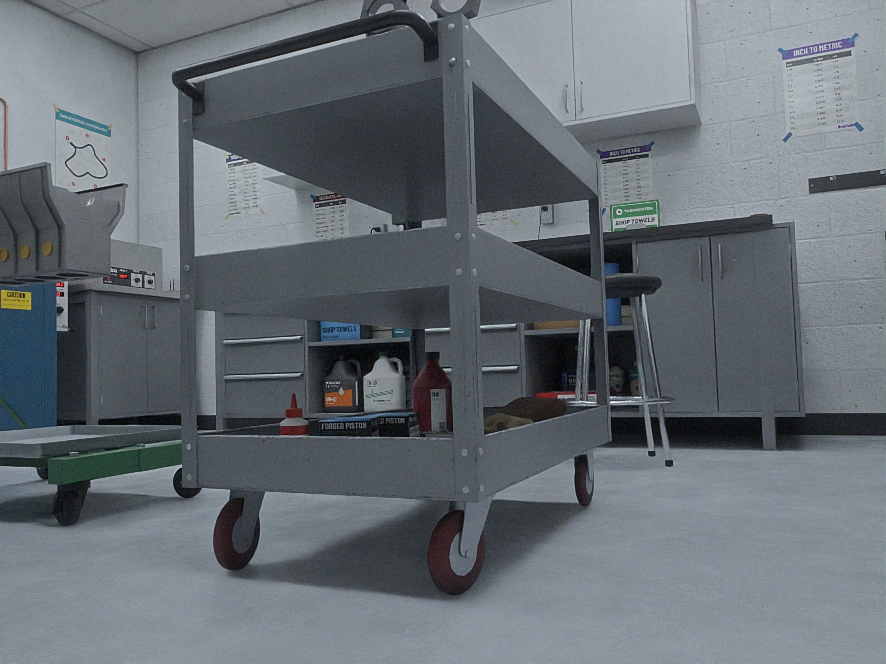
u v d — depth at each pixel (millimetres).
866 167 3284
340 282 1136
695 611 995
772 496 1834
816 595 1048
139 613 1058
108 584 1215
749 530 1468
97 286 4102
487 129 1314
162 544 1500
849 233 3303
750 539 1393
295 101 1186
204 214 4929
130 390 4323
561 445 1432
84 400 4164
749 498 1816
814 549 1304
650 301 2978
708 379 2873
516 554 1332
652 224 3515
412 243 1085
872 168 3274
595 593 1088
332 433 1450
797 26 3426
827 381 3319
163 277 5066
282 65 1200
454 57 1064
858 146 3301
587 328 2522
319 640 928
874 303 3252
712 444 3068
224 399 3898
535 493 1983
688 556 1282
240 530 1273
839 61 3344
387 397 3562
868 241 3270
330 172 1561
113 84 5041
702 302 2893
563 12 3576
